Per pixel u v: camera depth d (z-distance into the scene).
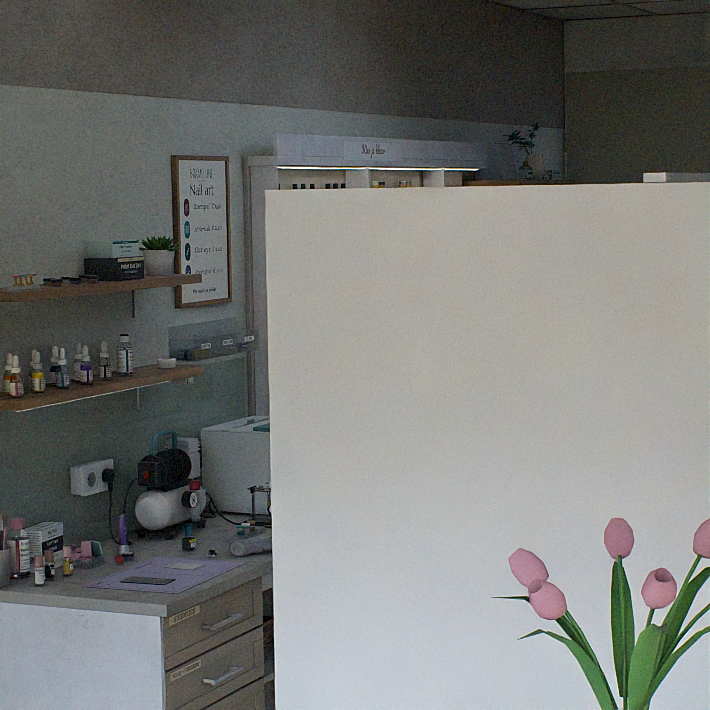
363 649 3.074
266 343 5.812
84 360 4.723
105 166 5.037
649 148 8.574
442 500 2.995
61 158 4.837
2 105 4.590
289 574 3.116
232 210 5.719
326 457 3.070
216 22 5.591
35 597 4.396
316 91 6.249
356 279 3.020
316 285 3.049
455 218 2.943
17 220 4.660
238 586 4.614
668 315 2.822
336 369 3.048
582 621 2.920
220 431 5.428
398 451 3.018
